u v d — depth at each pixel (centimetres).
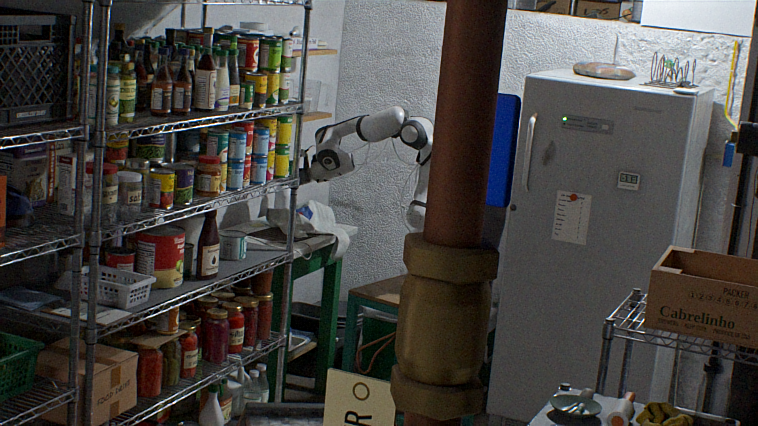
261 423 279.7
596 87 439.9
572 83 443.3
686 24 483.2
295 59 514.1
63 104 297.7
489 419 486.5
